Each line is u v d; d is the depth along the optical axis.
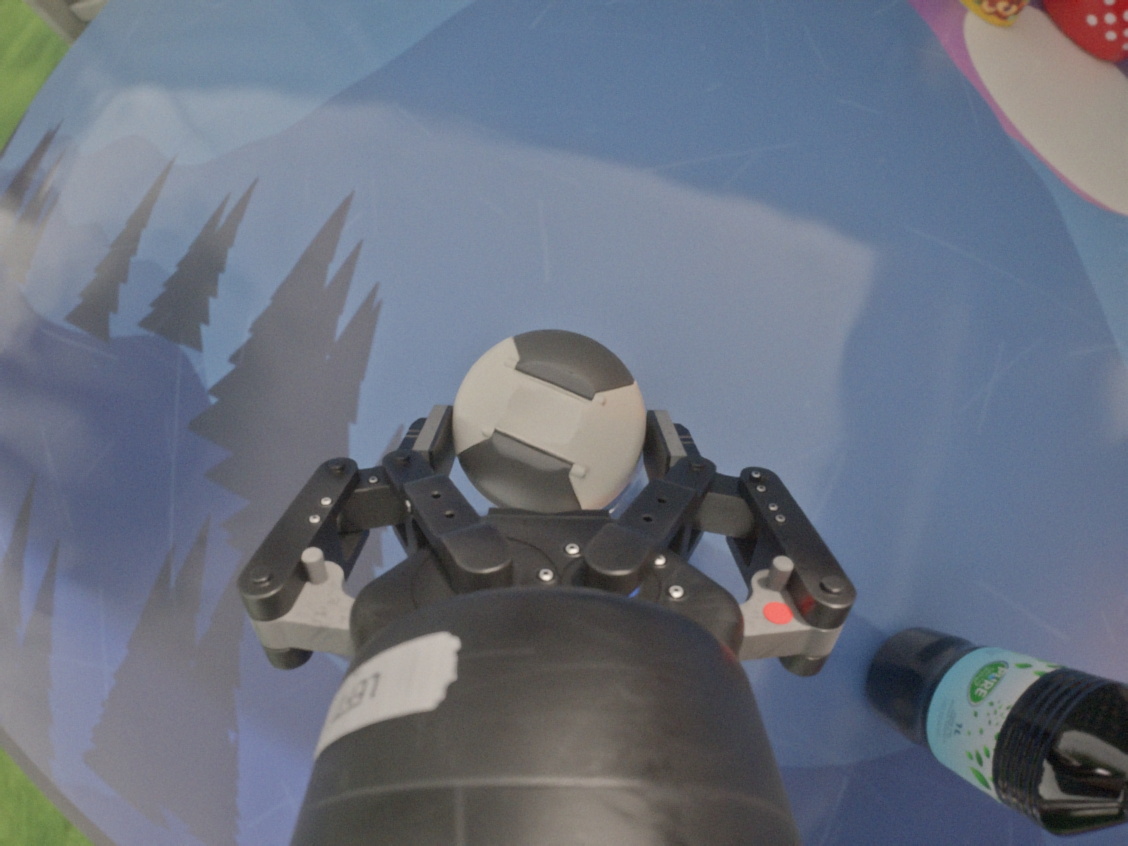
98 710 0.288
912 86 0.354
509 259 0.337
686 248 0.332
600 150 0.351
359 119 0.374
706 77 0.362
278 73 0.397
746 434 0.305
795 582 0.112
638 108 0.358
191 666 0.294
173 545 0.312
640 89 0.362
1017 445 0.291
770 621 0.107
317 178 0.364
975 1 0.361
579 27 0.381
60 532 0.320
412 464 0.148
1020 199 0.328
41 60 1.752
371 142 0.367
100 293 0.362
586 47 0.375
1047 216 0.324
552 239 0.338
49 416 0.342
